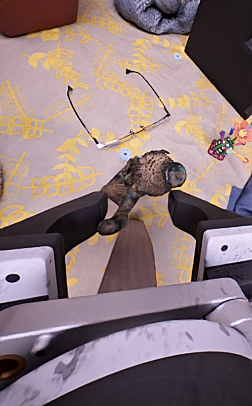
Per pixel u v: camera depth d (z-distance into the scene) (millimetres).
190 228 101
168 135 302
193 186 292
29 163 224
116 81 295
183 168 106
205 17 280
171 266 248
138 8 296
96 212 92
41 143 234
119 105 286
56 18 268
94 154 253
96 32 307
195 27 306
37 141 233
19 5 223
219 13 260
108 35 314
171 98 324
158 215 261
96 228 94
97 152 255
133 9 299
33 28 261
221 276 52
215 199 300
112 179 243
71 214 79
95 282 214
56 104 254
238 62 291
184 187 286
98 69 290
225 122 353
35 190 219
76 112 235
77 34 294
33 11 240
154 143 289
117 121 278
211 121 341
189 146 310
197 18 292
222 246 54
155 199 265
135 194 148
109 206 242
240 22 247
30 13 240
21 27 249
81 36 296
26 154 225
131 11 302
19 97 240
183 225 104
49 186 225
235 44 274
